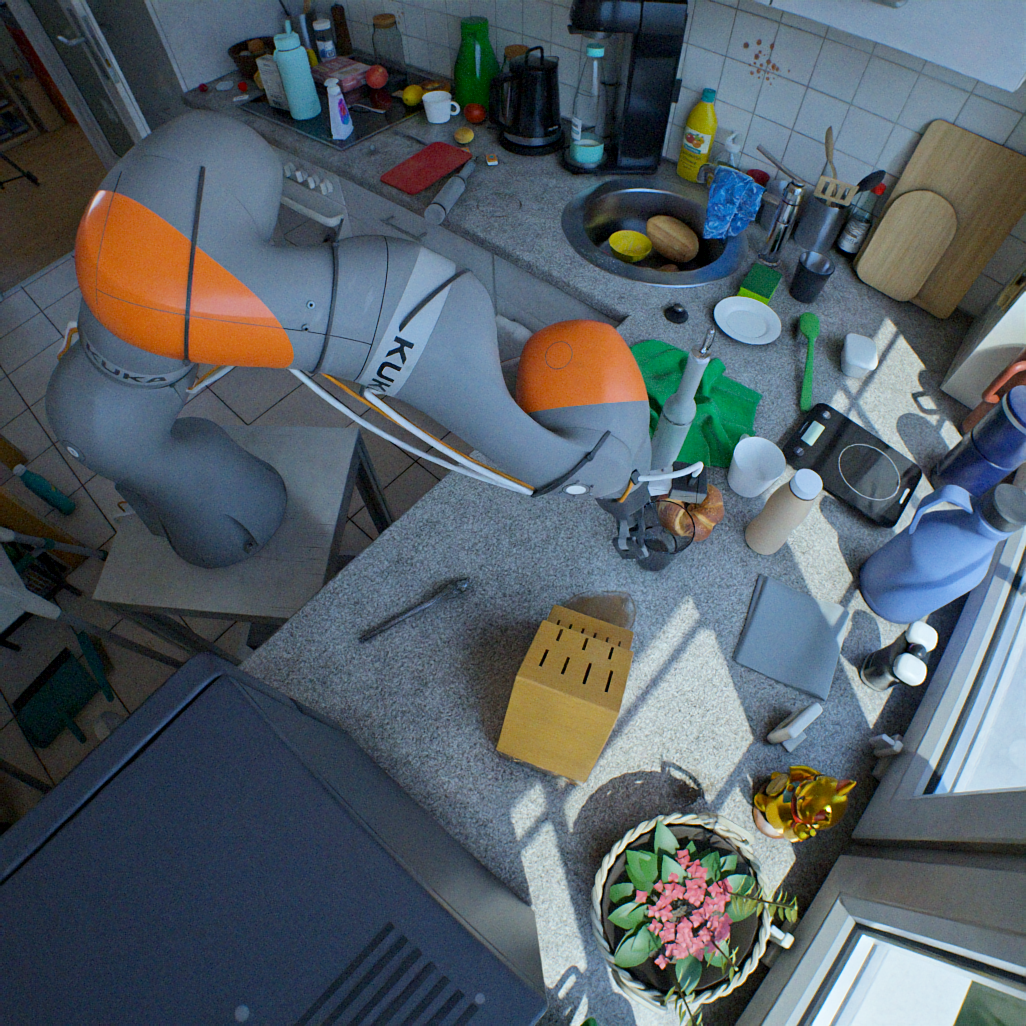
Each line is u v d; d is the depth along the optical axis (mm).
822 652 792
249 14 1719
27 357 2273
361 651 807
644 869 573
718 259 1231
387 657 803
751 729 755
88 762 375
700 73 1217
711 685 786
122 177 355
